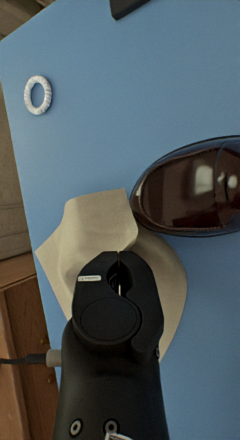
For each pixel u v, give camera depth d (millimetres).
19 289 608
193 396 353
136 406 143
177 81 312
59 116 404
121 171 363
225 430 337
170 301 344
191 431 361
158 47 318
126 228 305
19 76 434
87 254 296
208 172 252
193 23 296
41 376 632
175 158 276
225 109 291
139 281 215
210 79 294
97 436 129
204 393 345
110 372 159
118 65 346
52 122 412
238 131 287
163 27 312
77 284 214
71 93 388
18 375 571
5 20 1182
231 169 224
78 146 394
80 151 393
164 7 309
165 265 321
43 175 435
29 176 452
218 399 336
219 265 315
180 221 284
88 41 363
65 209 332
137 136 345
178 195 280
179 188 279
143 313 185
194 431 359
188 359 350
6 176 1225
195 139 310
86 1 357
